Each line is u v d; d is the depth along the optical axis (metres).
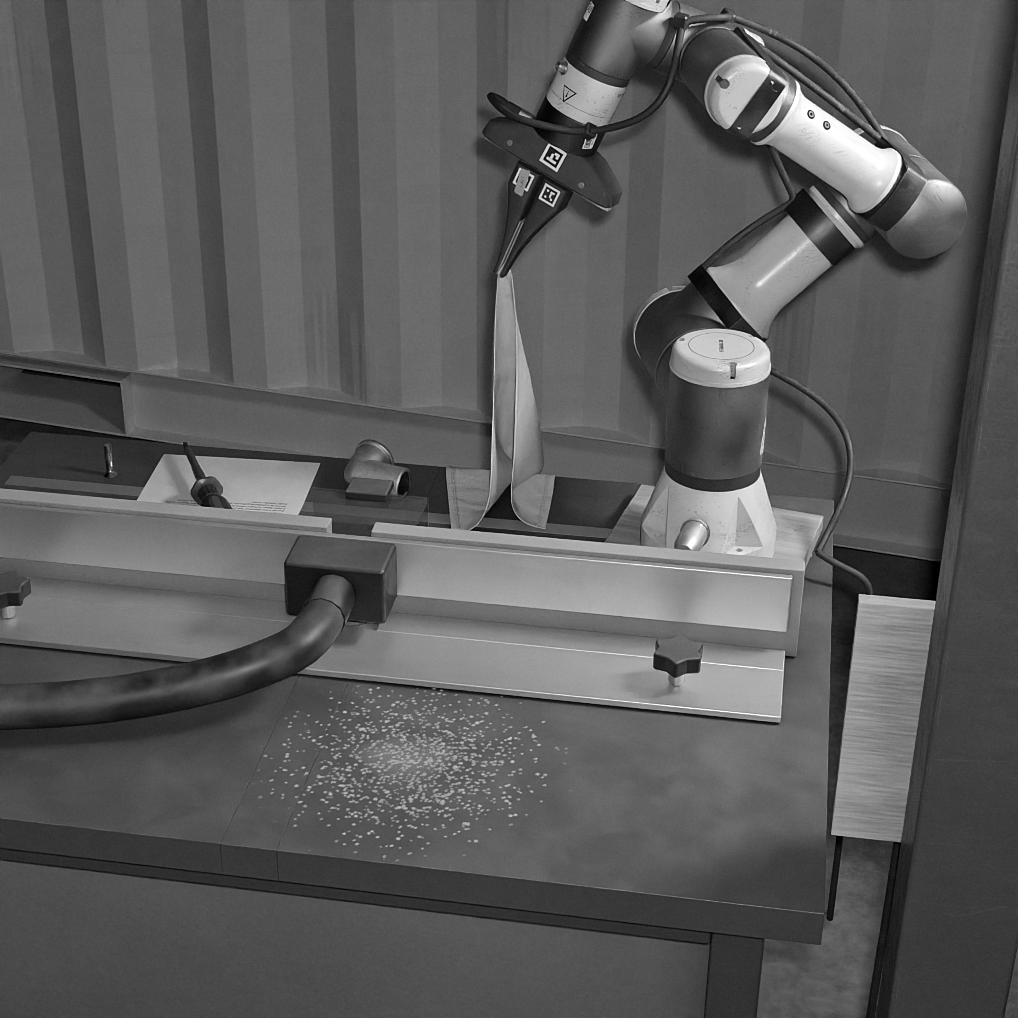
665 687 1.557
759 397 1.645
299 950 1.522
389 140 3.252
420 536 1.615
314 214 3.407
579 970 1.481
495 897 1.367
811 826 1.409
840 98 2.982
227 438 3.710
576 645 1.613
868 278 3.117
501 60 3.128
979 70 2.926
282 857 1.382
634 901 1.346
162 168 3.456
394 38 3.159
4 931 1.568
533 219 1.712
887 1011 1.314
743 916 1.336
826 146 1.578
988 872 1.232
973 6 2.889
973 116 2.963
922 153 3.021
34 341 3.712
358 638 1.620
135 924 1.538
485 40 3.139
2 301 3.665
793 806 1.431
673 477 1.693
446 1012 1.528
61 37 3.365
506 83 3.139
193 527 1.642
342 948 1.513
